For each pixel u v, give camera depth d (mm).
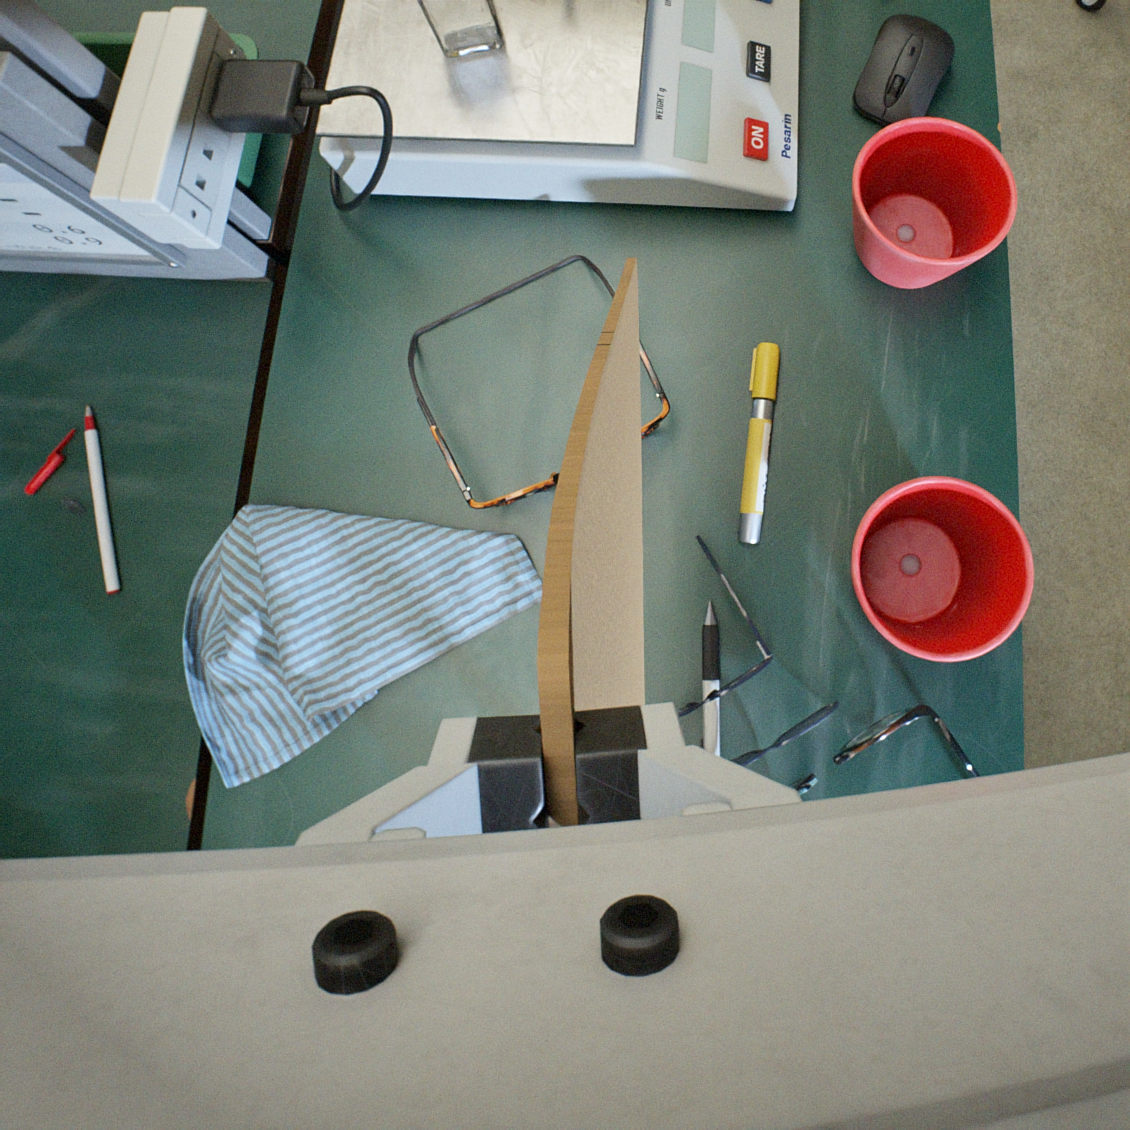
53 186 479
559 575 132
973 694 587
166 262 604
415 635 574
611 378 266
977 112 713
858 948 63
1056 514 1415
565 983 60
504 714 574
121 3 721
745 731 576
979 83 721
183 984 58
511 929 66
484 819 111
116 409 641
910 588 597
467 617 584
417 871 73
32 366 648
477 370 640
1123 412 1466
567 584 129
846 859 74
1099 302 1521
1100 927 64
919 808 82
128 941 62
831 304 663
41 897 67
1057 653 1352
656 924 63
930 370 651
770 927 66
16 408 638
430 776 106
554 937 65
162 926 64
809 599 602
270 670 567
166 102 457
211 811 548
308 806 552
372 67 596
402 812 97
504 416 631
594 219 676
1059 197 1575
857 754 574
